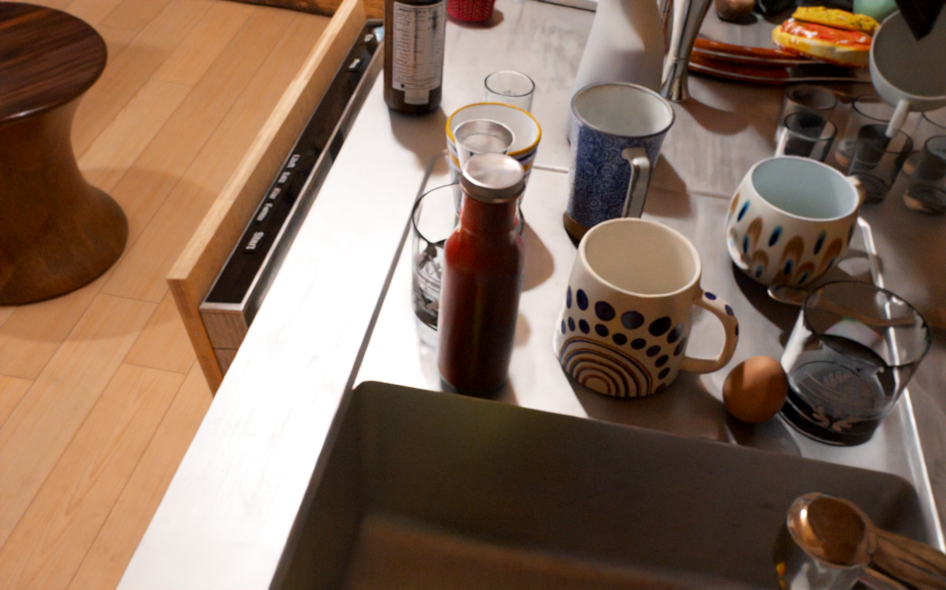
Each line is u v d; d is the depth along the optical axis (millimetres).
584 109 784
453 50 1052
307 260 771
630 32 829
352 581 755
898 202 893
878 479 665
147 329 1974
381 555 776
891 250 837
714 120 981
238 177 944
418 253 692
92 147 2439
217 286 867
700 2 929
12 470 1693
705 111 993
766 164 792
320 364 686
